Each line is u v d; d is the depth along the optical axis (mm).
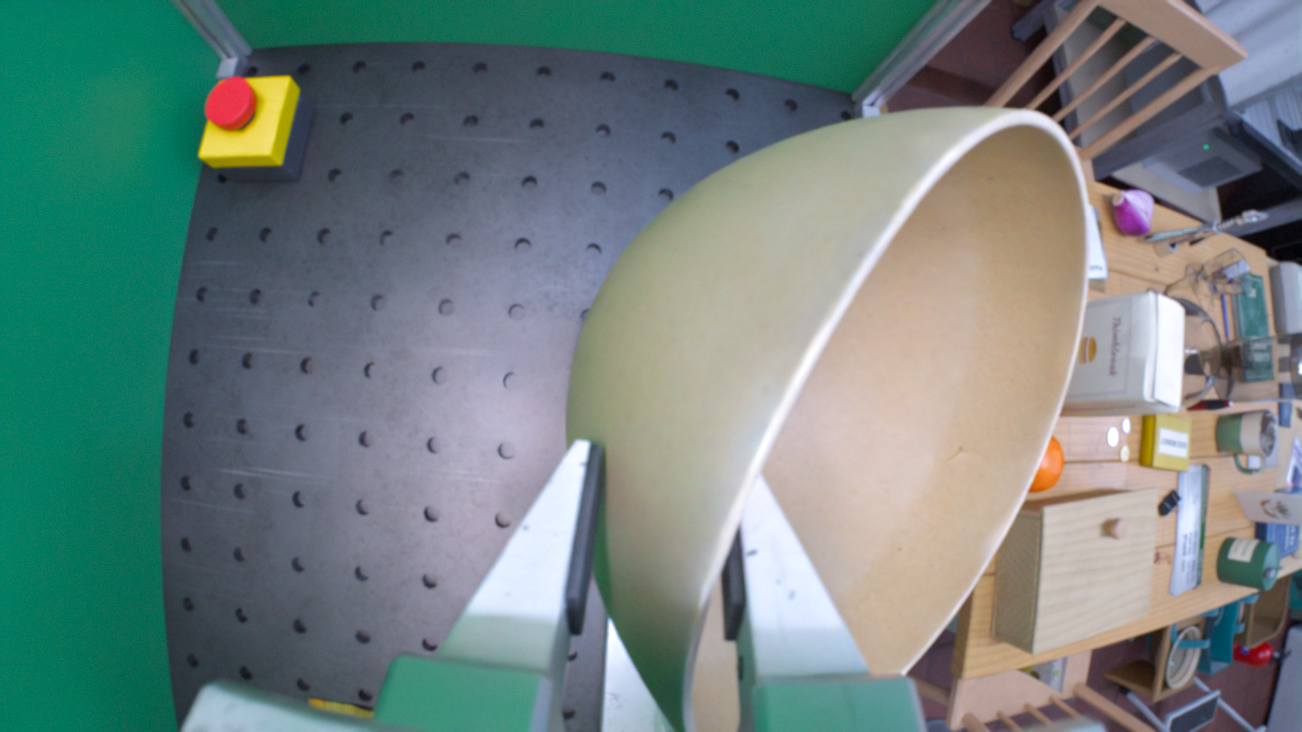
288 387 401
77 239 270
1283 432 764
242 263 403
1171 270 705
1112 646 1465
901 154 83
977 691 910
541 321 429
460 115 433
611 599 110
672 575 85
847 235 77
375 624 396
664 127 453
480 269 427
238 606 382
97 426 303
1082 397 531
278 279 406
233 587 382
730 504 76
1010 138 117
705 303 92
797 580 75
